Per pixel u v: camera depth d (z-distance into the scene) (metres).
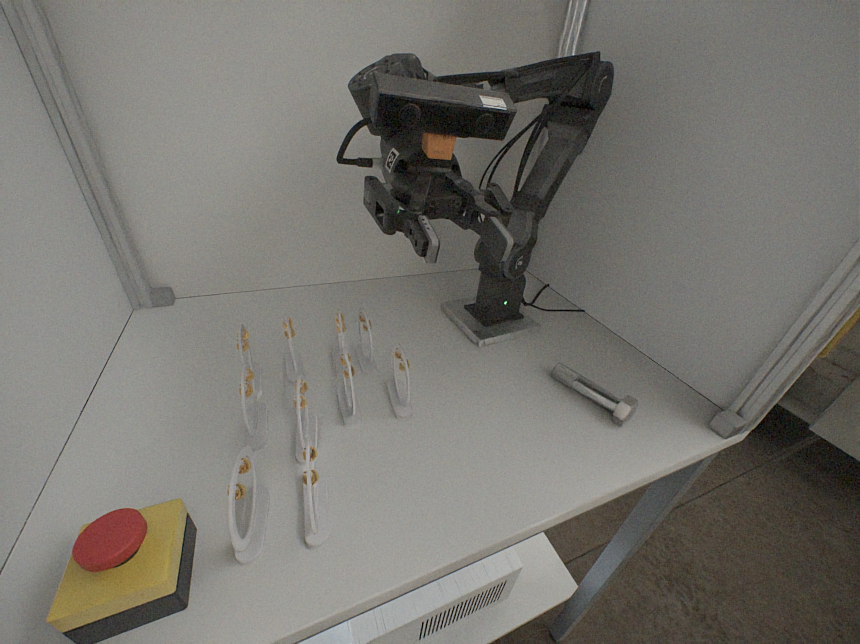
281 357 0.557
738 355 0.517
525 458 0.439
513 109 0.305
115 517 0.267
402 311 0.707
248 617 0.286
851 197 0.394
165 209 0.593
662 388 0.577
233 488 0.286
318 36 0.552
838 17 0.384
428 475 0.407
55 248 0.437
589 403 0.532
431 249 0.264
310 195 0.669
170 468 0.387
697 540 1.276
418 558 0.334
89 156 0.502
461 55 0.644
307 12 0.533
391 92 0.268
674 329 0.598
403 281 0.820
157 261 0.629
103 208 0.543
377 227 0.755
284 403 0.479
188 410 0.455
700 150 0.524
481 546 0.348
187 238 0.628
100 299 0.524
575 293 0.791
